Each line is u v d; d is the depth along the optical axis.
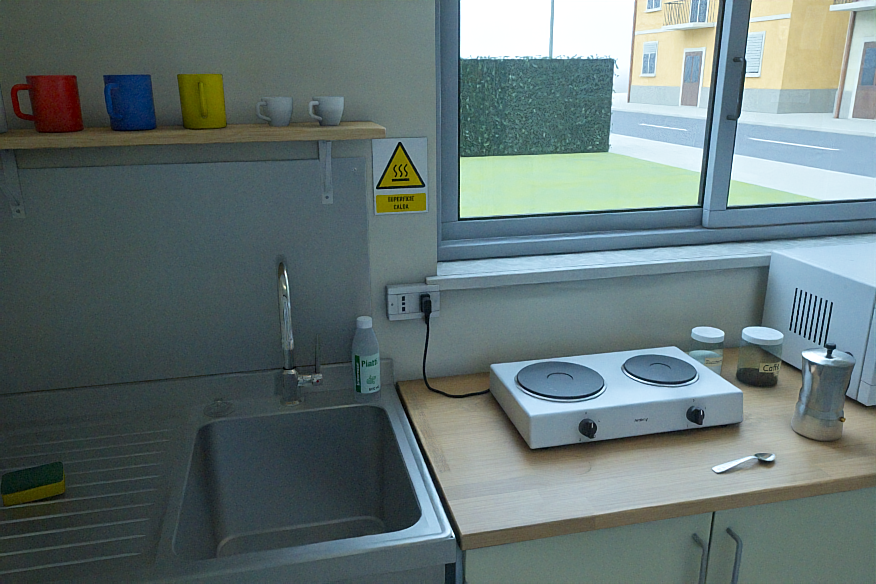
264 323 1.546
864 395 1.485
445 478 1.258
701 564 1.212
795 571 1.318
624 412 1.365
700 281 1.766
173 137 1.210
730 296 1.799
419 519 1.146
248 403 1.554
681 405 1.390
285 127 1.306
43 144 1.169
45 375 1.475
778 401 1.539
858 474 1.259
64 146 1.177
